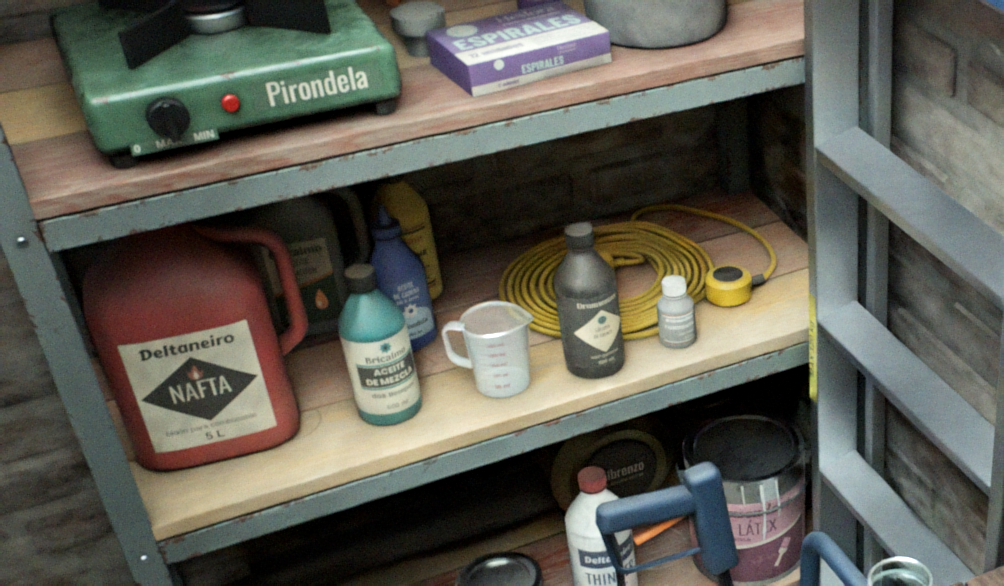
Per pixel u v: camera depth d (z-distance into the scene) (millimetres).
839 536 2046
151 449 1577
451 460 1673
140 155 1372
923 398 1672
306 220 1733
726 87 1601
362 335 1597
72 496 1903
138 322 1489
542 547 2142
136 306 1484
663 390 1779
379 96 1428
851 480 1926
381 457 1627
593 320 1701
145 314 1489
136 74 1337
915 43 1662
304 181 1413
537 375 1758
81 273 1761
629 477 2123
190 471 1602
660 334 1806
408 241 1822
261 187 1395
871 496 1898
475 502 2061
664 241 2008
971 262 1461
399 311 1627
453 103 1474
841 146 1658
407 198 1808
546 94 1499
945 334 1824
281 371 1609
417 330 1782
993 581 1568
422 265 1760
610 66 1553
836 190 1721
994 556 1592
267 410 1605
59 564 1942
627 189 2084
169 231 1496
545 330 1824
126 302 1481
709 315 1871
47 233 1316
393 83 1428
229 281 1519
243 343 1549
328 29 1416
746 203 2113
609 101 1537
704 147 2114
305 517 1612
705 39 1616
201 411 1569
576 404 1726
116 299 1480
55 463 1866
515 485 2087
